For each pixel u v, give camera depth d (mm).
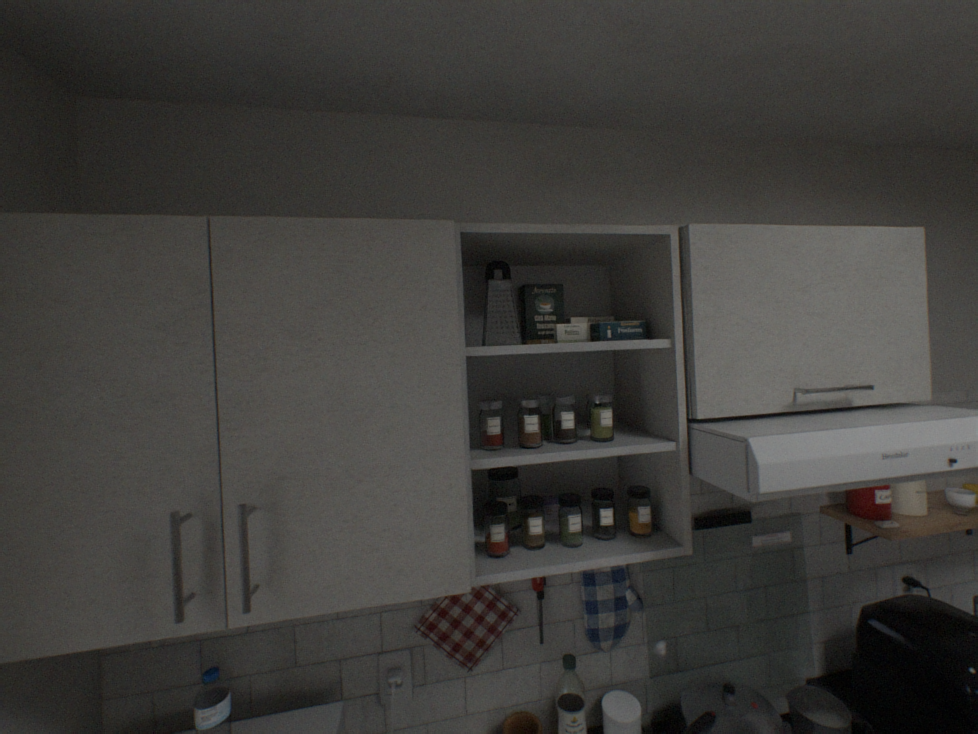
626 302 1053
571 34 810
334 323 710
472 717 1074
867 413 883
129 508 652
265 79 899
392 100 992
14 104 785
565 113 1079
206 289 674
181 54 817
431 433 740
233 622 678
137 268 656
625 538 901
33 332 630
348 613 1019
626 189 1173
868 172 1329
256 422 687
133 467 653
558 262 1075
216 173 979
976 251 1411
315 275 705
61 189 879
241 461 682
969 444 770
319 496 704
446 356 745
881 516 1150
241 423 683
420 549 735
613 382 1145
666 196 1196
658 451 857
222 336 678
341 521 710
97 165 934
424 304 739
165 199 959
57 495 634
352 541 713
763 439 708
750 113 1118
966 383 1398
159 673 943
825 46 874
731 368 853
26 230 629
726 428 792
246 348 685
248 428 684
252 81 904
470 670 1050
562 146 1139
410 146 1063
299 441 699
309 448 702
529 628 1104
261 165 997
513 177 1112
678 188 1203
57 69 842
